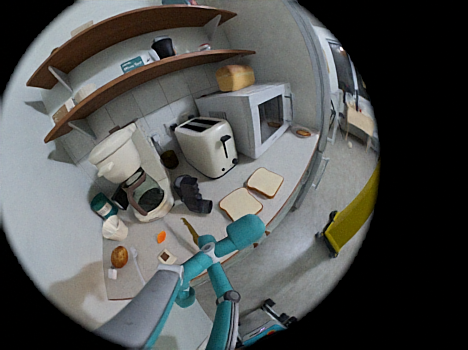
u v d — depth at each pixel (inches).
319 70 7.37
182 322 8.40
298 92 15.35
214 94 20.19
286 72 14.89
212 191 16.44
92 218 16.21
